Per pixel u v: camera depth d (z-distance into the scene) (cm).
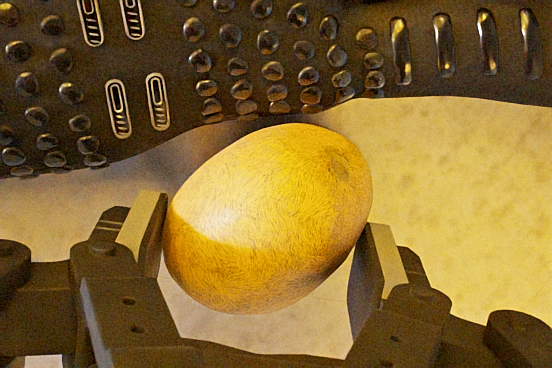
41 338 16.2
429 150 22.6
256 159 18.3
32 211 22.9
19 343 16.1
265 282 18.4
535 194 23.0
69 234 23.1
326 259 18.5
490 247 23.4
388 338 13.9
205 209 18.6
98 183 22.7
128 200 22.9
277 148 18.5
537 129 22.5
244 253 18.1
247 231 17.9
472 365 16.3
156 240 19.4
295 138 19.0
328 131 19.8
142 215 19.0
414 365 13.2
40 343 16.3
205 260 18.6
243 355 14.0
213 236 18.3
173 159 22.6
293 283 18.6
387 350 13.5
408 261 19.8
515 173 22.8
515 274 23.6
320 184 18.1
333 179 18.5
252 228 17.9
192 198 19.1
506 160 22.7
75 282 15.5
